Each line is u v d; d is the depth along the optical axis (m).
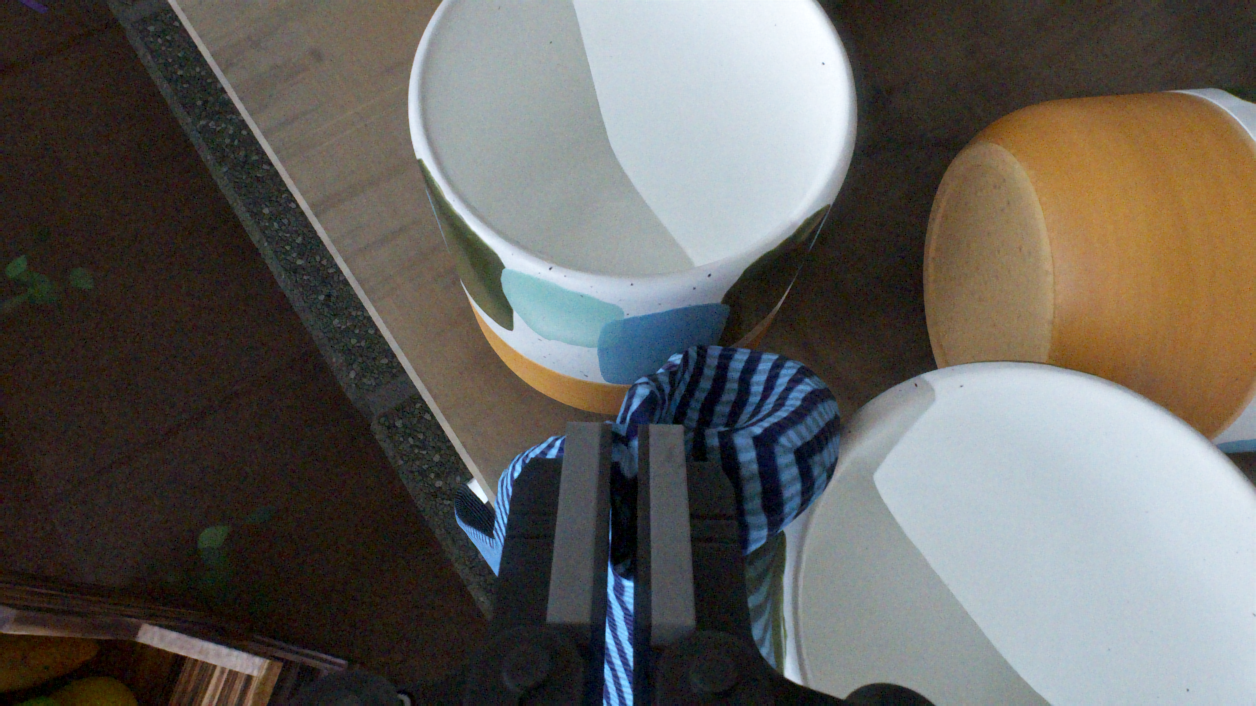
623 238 0.264
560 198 0.266
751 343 0.220
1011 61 0.300
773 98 0.210
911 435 0.186
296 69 0.289
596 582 0.104
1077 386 0.155
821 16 0.180
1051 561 0.212
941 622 0.228
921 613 0.229
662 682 0.093
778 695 0.097
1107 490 0.178
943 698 0.222
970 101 0.294
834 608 0.228
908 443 0.195
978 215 0.220
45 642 0.699
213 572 1.000
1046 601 0.220
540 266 0.159
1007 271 0.207
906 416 0.160
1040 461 0.187
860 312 0.266
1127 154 0.184
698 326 0.178
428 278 0.265
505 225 0.257
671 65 0.227
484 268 0.172
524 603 0.106
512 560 0.112
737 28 0.204
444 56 0.179
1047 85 0.297
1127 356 0.182
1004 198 0.206
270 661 0.668
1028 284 0.197
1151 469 0.163
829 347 0.262
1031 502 0.204
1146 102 0.199
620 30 0.217
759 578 0.156
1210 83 0.299
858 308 0.266
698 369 0.158
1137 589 0.183
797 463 0.131
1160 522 0.170
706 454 0.135
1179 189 0.180
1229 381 0.185
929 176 0.283
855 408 0.255
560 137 0.252
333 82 0.288
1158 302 0.178
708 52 0.217
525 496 0.121
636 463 0.124
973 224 0.223
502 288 0.175
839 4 0.306
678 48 0.220
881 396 0.154
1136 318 0.179
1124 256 0.178
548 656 0.093
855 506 0.235
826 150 0.174
